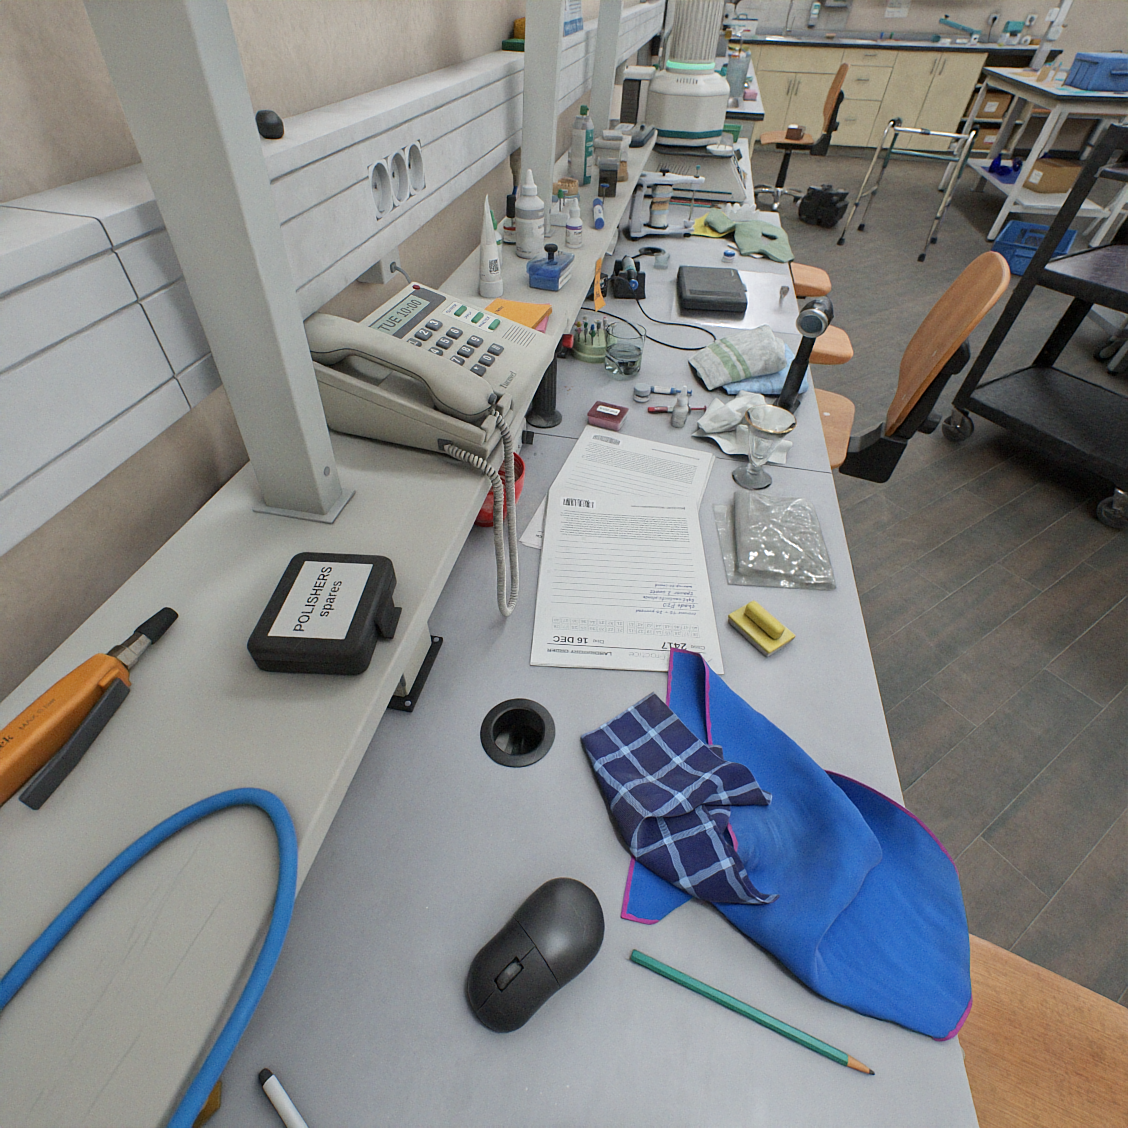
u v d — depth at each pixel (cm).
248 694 34.7
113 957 25.5
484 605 69.5
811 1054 41.5
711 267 145.8
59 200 32.9
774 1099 39.8
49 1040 23.6
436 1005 42.7
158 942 25.9
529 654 64.7
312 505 45.2
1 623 35.3
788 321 130.8
